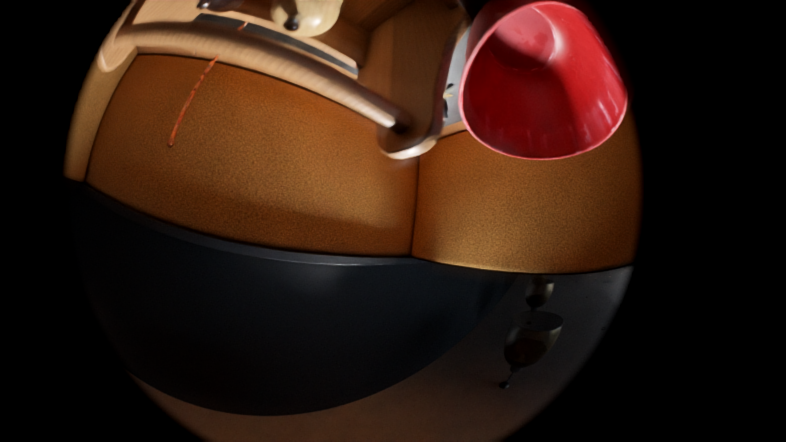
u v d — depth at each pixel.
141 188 0.355
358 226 0.860
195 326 0.460
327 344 0.810
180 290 0.467
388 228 0.957
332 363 0.803
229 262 0.629
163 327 0.337
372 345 0.971
